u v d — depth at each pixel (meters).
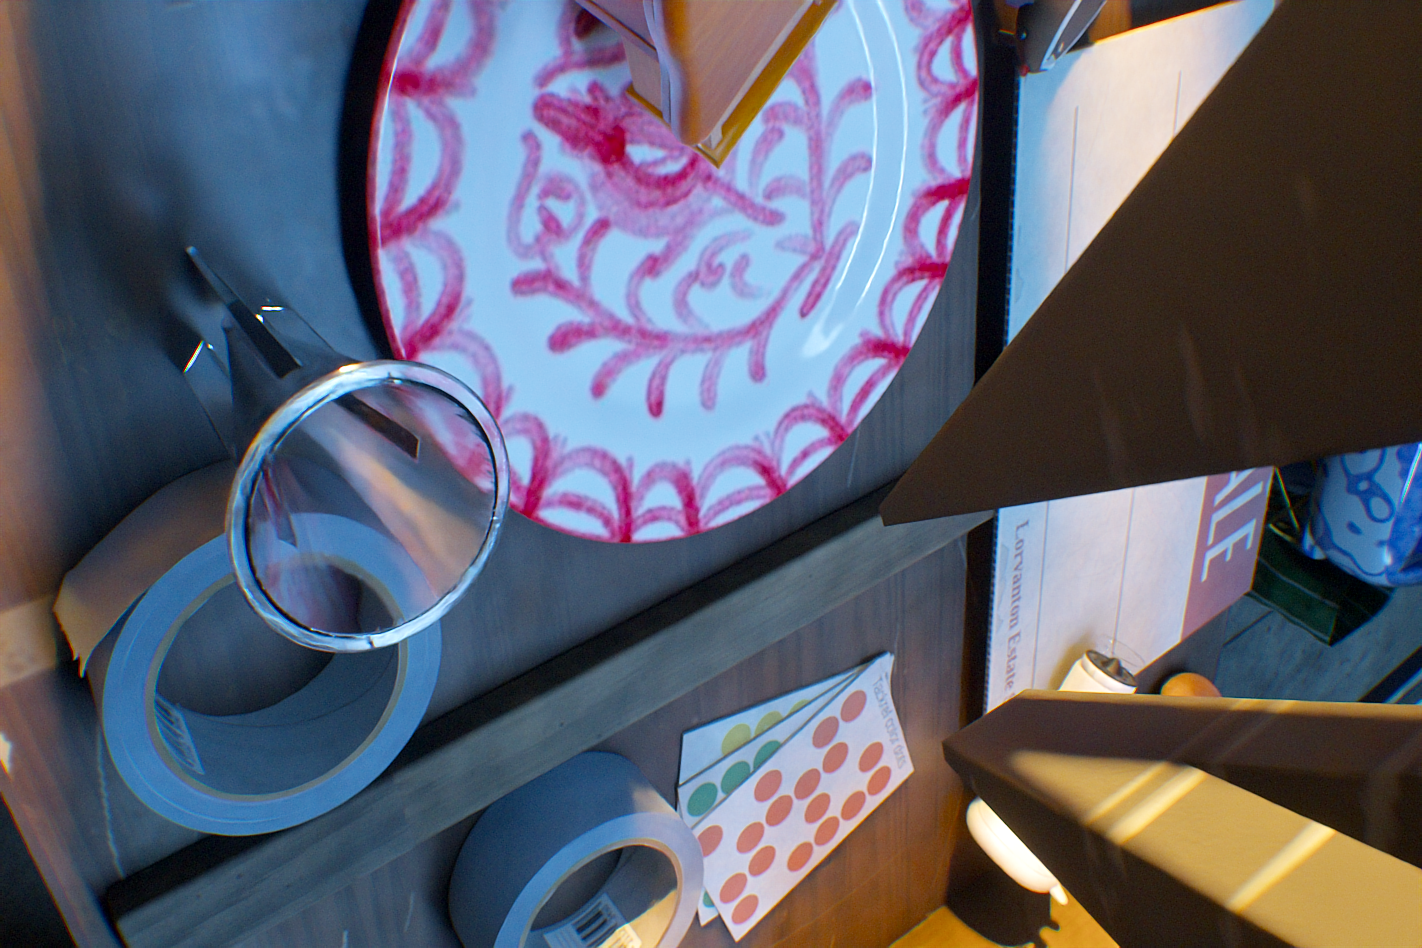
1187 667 0.861
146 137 0.325
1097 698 0.090
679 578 0.515
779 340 0.482
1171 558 0.730
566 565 0.475
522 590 0.467
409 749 0.452
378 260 0.357
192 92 0.327
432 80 0.346
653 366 0.449
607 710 0.493
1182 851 0.068
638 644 0.491
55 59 0.304
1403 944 0.056
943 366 0.565
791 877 0.648
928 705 0.671
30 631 0.358
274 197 0.352
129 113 0.320
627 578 0.497
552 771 0.506
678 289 0.442
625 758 0.537
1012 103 0.523
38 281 0.322
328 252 0.369
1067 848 0.076
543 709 0.472
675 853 0.515
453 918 0.506
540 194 0.393
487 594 0.457
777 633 0.539
